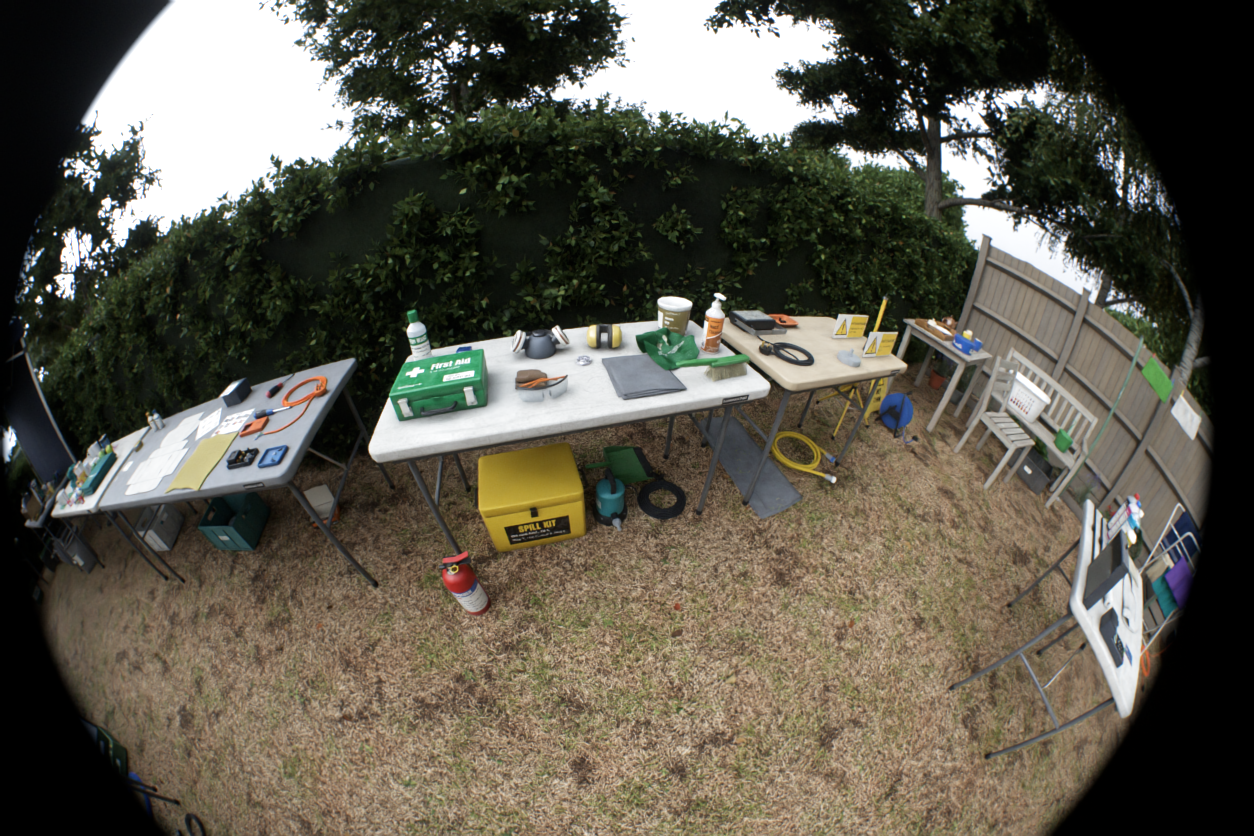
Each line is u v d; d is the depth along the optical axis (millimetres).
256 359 1210
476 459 1793
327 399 945
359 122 4593
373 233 1155
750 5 1943
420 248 1248
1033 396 1338
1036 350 1619
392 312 1373
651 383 979
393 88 5410
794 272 1898
